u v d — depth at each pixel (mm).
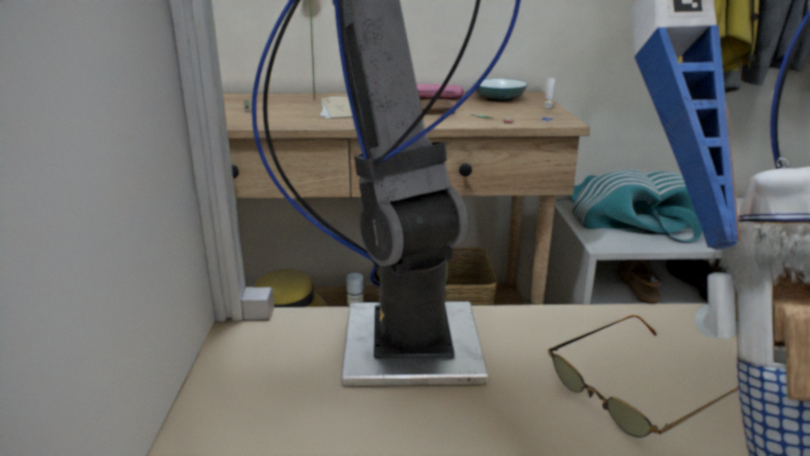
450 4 1669
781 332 217
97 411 395
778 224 221
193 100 561
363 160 514
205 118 575
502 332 635
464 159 1393
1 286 300
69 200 363
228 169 608
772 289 229
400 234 517
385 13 527
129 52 448
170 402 524
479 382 551
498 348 608
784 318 215
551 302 1903
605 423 507
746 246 226
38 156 332
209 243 618
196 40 541
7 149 305
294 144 1367
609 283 1813
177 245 543
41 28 336
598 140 1834
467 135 1355
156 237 495
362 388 549
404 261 542
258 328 642
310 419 511
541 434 495
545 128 1355
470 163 1397
